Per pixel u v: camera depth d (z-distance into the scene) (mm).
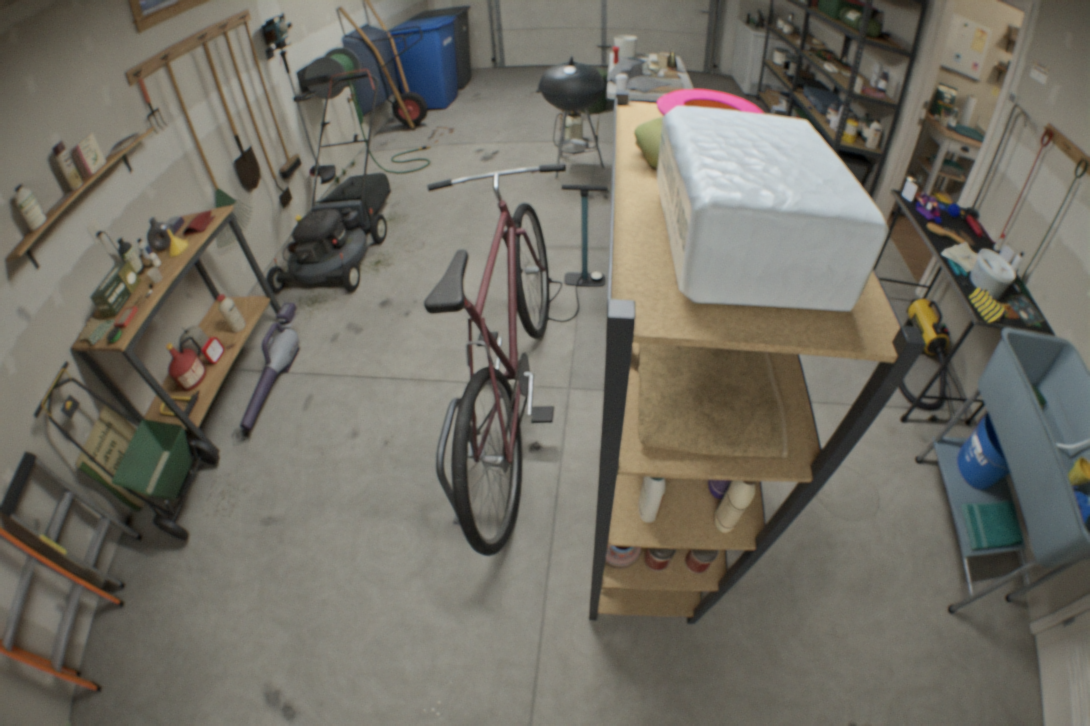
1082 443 1202
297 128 3187
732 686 1508
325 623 1681
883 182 3078
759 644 1595
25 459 1235
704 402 820
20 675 989
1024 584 1534
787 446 776
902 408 2210
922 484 1933
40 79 985
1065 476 986
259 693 1476
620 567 1306
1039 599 1403
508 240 2008
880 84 2678
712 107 929
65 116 1214
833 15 2724
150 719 1314
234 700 1442
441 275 2921
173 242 1836
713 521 1071
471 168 3789
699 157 511
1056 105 1215
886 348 527
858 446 2087
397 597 1760
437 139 4237
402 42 4093
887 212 3223
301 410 2329
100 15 1159
